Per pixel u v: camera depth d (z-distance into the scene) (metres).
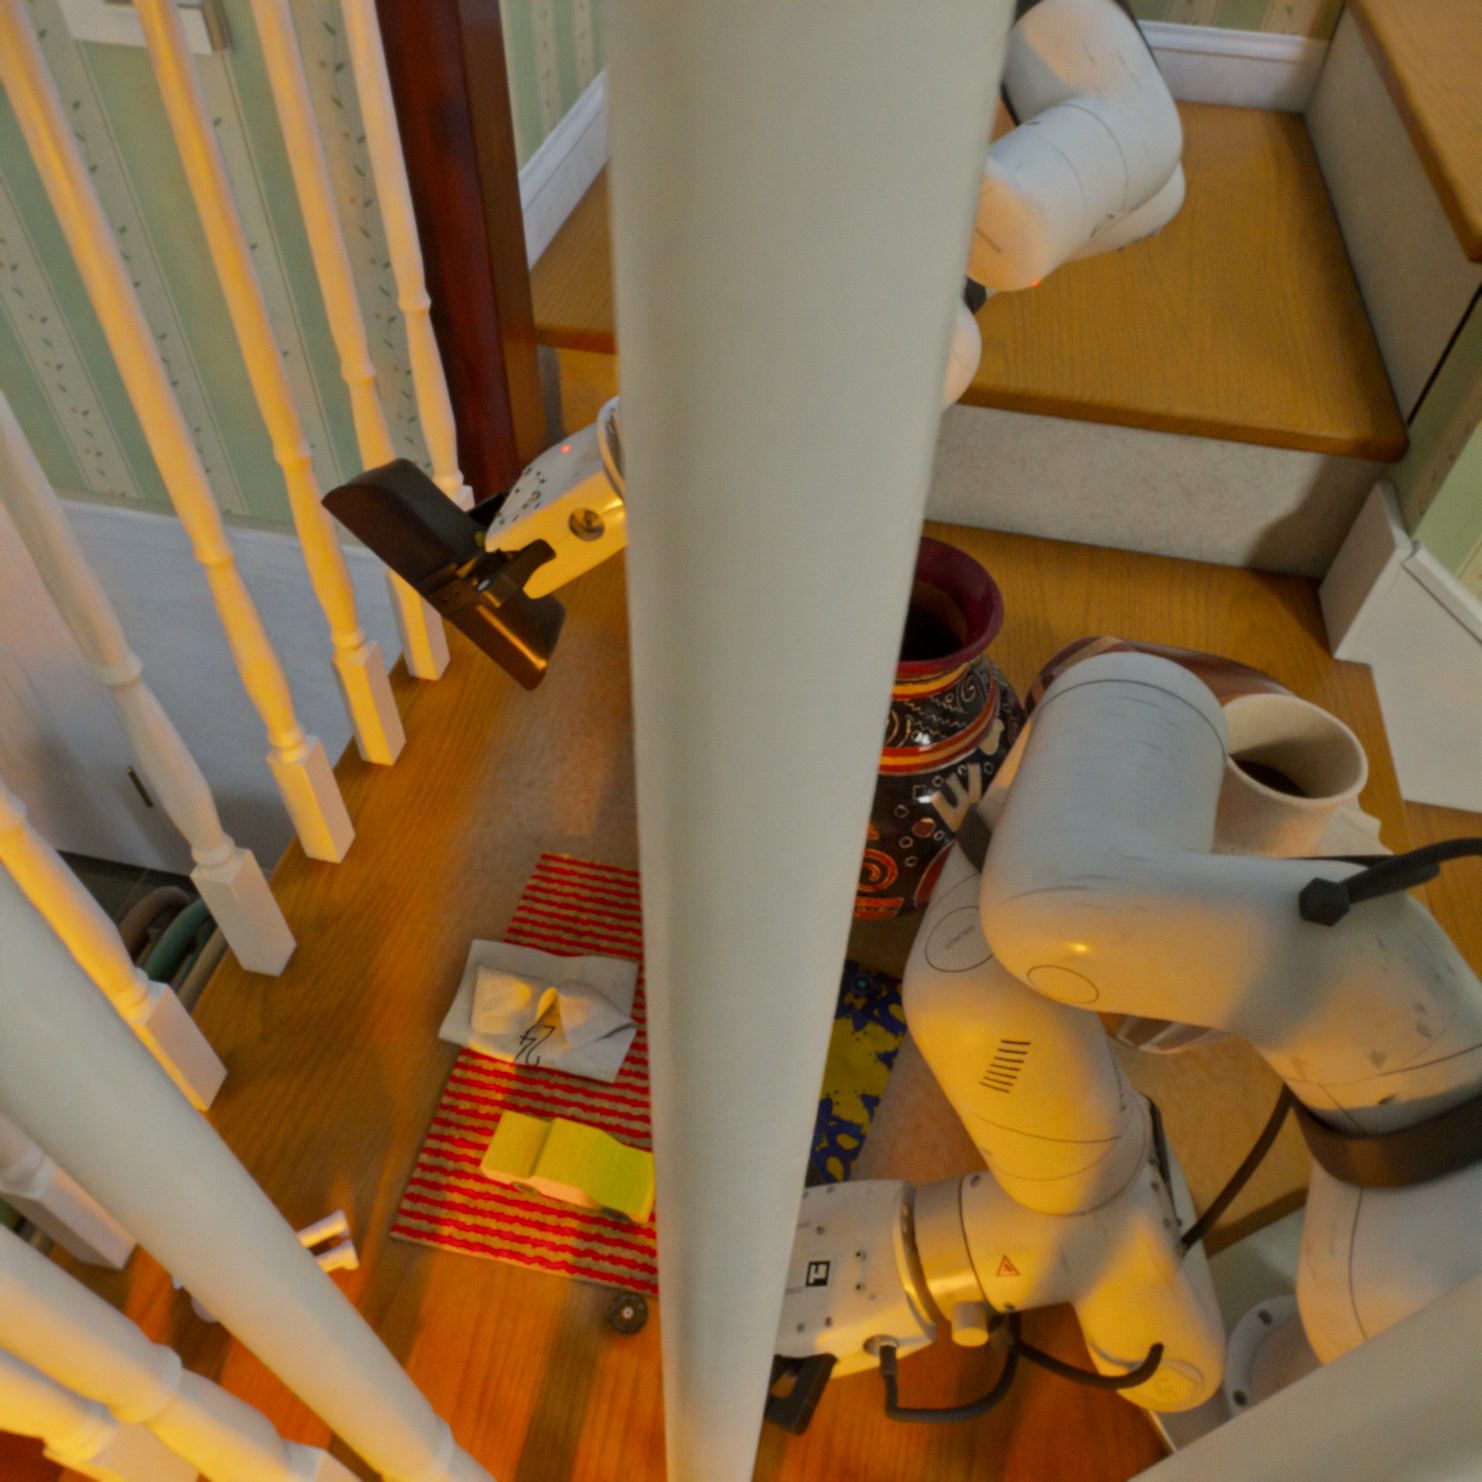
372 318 1.139
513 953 0.909
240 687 1.629
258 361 0.752
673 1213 0.151
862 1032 0.874
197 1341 0.730
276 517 1.368
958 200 0.054
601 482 0.624
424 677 1.124
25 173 1.099
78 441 1.342
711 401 0.058
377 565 1.370
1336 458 1.169
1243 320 1.266
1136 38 0.706
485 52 0.913
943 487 1.289
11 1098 0.167
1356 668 1.177
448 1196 0.791
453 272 1.012
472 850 0.990
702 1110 0.121
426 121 0.919
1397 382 1.179
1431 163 1.125
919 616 0.889
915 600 0.856
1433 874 0.439
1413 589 1.107
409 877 0.970
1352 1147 0.431
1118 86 0.702
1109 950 0.401
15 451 0.553
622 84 0.052
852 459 0.061
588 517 0.638
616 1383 0.721
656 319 0.057
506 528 0.654
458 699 1.108
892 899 0.850
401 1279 0.758
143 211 1.103
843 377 0.057
